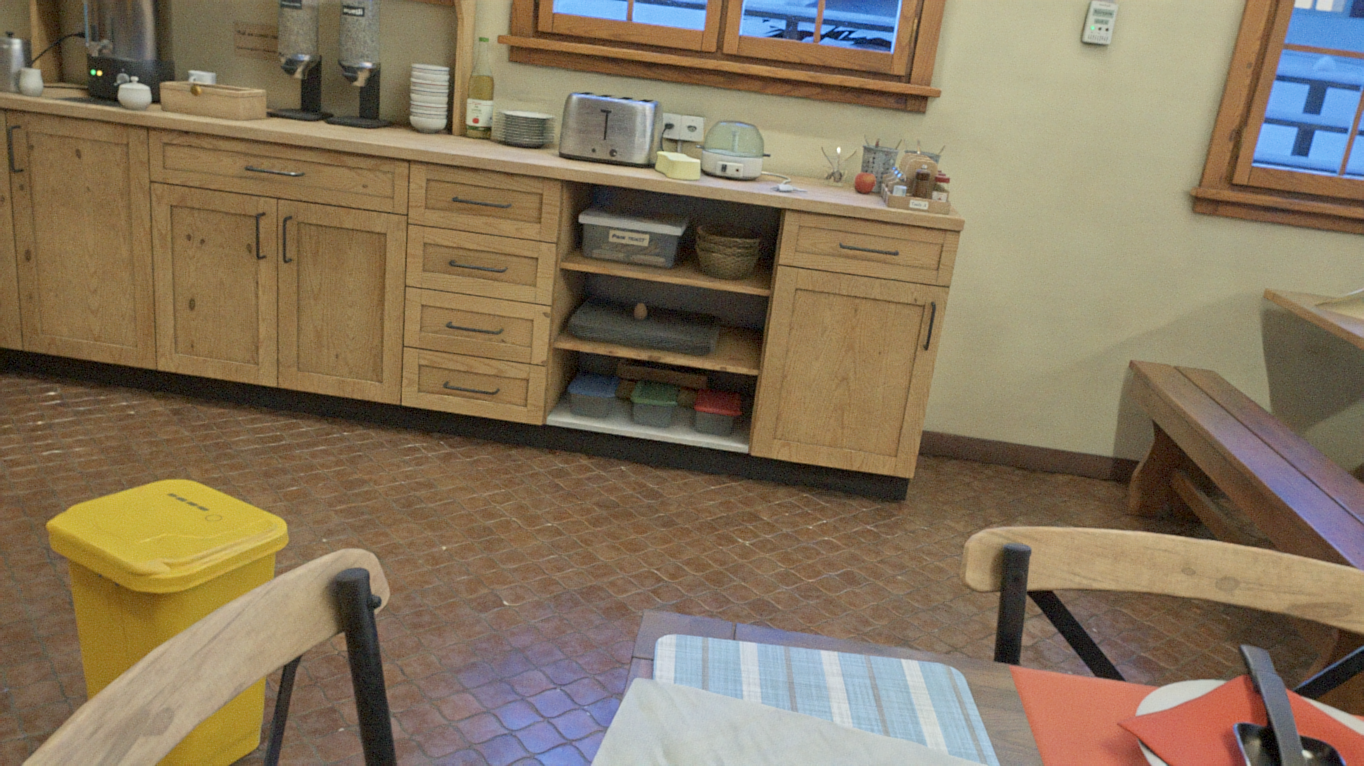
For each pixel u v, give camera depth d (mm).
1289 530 2411
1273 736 905
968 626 2646
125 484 2851
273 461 3095
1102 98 3382
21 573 2376
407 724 2036
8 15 3646
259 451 3150
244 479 2960
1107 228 3499
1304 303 3251
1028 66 3376
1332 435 3627
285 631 819
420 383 3341
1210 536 3368
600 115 3189
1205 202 3416
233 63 3620
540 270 3187
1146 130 3398
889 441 3246
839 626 2574
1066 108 3402
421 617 2399
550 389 3341
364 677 864
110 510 1775
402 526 2804
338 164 3152
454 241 3187
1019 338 3635
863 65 3390
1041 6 3321
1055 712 939
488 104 3453
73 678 2048
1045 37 3346
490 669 2239
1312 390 3589
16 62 3247
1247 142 3345
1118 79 3361
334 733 1987
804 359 3197
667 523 3007
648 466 3385
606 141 3207
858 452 3258
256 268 3281
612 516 3008
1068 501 3513
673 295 3700
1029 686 975
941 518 3261
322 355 3345
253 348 3361
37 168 3255
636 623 2481
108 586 1712
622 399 3604
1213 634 2751
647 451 3396
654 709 873
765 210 3582
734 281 3227
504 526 2873
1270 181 3372
